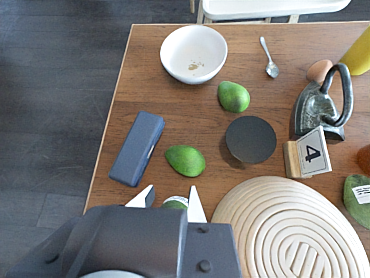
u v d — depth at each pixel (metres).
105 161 0.396
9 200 1.143
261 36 0.475
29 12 1.715
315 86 0.376
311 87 0.382
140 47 0.495
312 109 0.365
